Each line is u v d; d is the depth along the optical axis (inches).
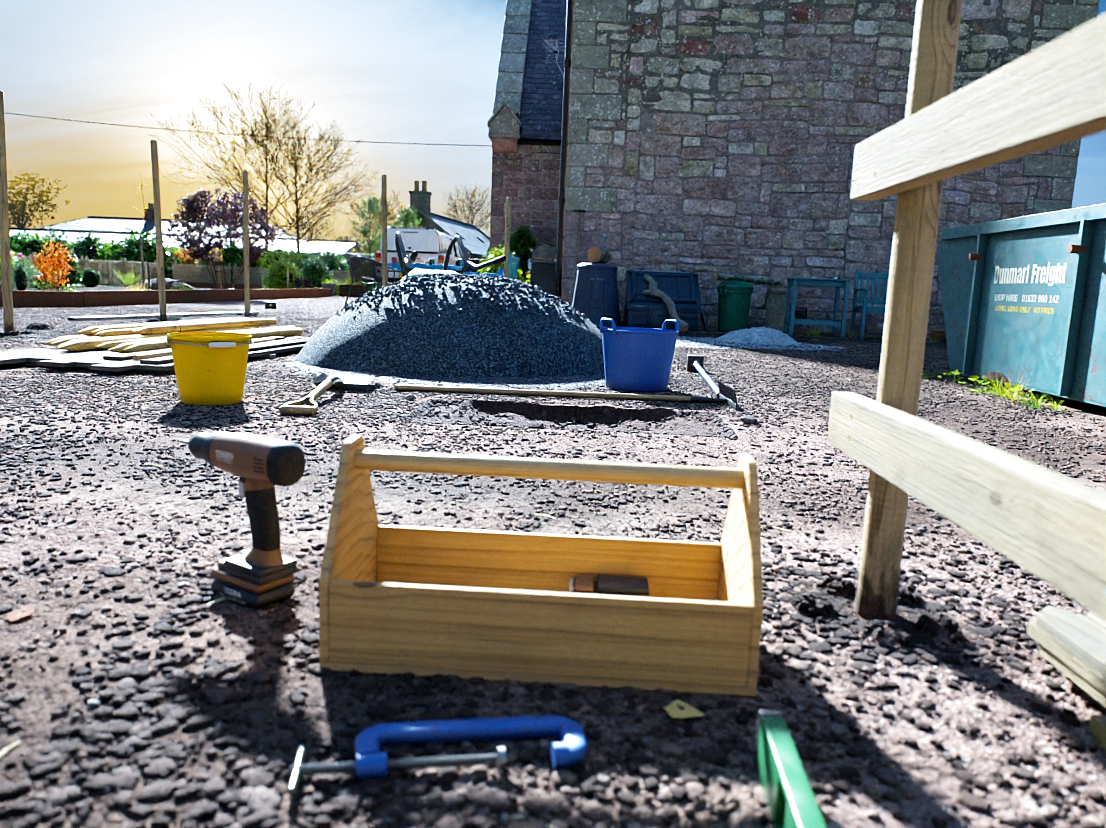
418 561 51.27
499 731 36.12
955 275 215.28
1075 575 27.29
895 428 43.46
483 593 41.11
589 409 138.57
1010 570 62.00
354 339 180.20
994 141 34.20
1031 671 45.55
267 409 121.79
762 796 32.83
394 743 35.41
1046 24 425.02
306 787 32.61
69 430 100.10
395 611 41.48
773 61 434.28
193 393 122.74
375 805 31.49
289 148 1112.81
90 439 96.40
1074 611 54.27
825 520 74.40
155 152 301.41
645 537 67.13
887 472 44.28
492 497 77.53
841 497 83.22
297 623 47.79
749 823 31.11
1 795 31.07
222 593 50.61
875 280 448.82
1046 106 30.39
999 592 57.73
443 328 177.64
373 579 50.78
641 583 48.99
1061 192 437.05
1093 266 156.76
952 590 57.18
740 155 442.34
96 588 51.77
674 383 178.76
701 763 35.31
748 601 41.82
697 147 443.28
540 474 44.78
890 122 436.00
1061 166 435.06
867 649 47.49
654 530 69.03
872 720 39.52
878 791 33.53
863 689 42.53
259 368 174.56
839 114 436.64
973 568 62.79
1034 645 48.68
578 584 48.62
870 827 31.55
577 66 438.97
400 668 41.93
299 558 58.75
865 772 35.21
